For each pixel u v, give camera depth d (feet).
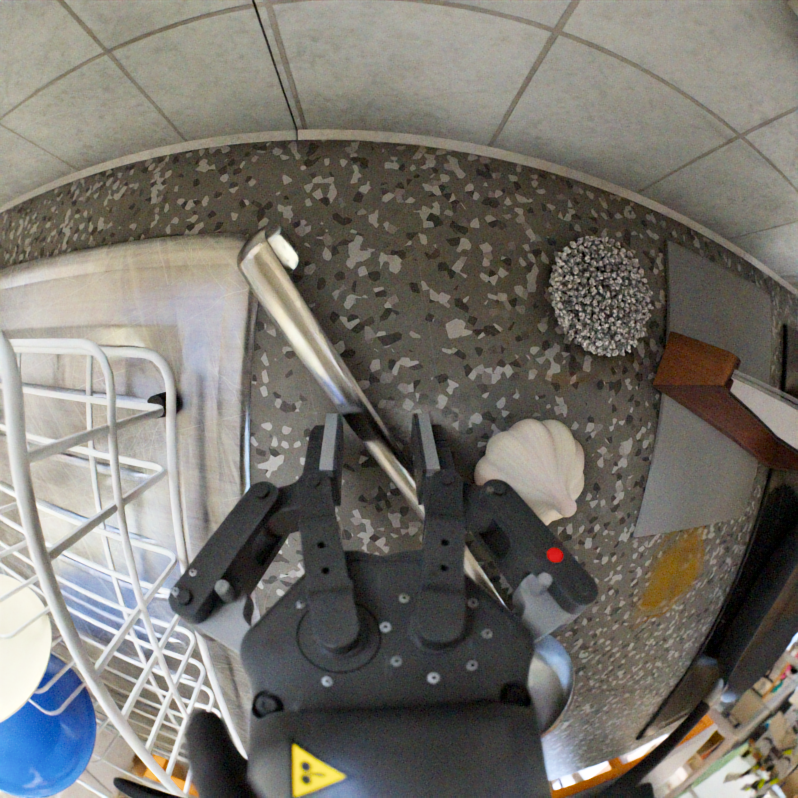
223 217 0.539
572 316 0.542
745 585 0.716
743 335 0.620
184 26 0.205
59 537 0.585
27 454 0.187
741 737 1.761
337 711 0.211
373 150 0.544
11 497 0.562
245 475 0.581
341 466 0.521
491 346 0.593
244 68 0.324
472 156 0.555
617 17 0.171
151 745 0.250
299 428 0.587
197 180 0.525
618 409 0.622
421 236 0.567
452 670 0.251
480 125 0.476
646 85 0.264
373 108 0.454
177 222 0.532
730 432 0.610
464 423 0.603
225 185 0.531
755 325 0.621
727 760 2.132
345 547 0.613
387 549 0.619
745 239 0.538
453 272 0.576
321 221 0.553
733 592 0.711
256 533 0.362
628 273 0.539
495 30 0.254
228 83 0.352
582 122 0.401
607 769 5.118
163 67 0.271
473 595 0.314
